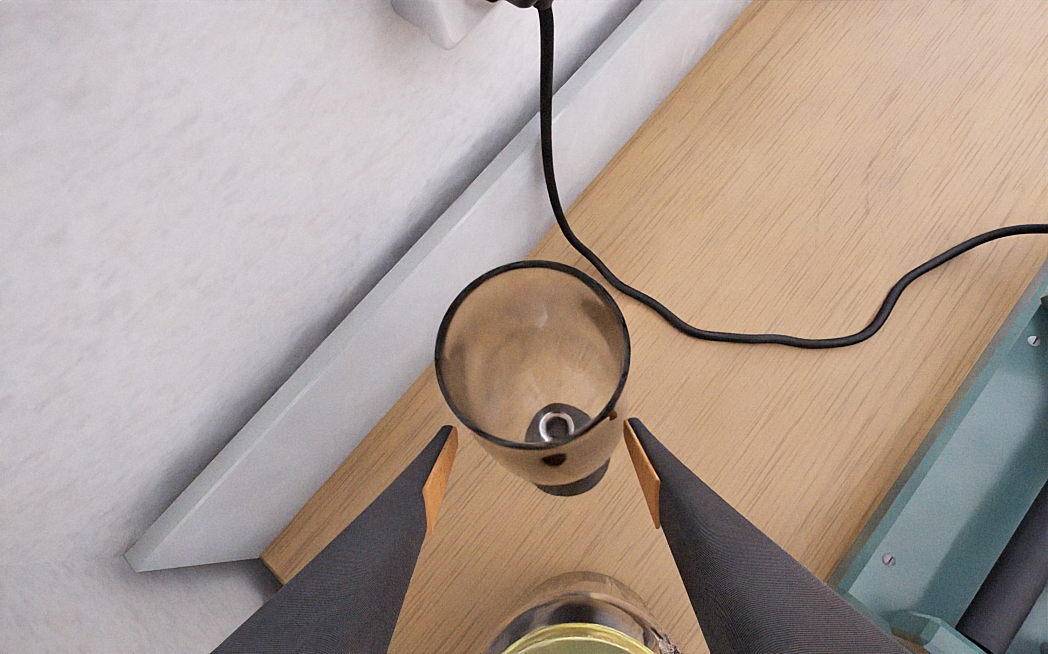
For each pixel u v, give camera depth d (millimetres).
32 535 235
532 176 324
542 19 221
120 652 239
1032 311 308
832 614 72
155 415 249
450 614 325
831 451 325
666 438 340
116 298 199
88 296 190
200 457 293
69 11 140
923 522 282
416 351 346
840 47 412
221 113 187
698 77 420
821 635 68
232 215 216
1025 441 287
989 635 240
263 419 271
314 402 287
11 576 231
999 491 281
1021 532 256
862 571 278
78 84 151
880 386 333
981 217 358
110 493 257
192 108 179
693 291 367
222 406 281
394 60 232
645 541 323
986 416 293
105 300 196
